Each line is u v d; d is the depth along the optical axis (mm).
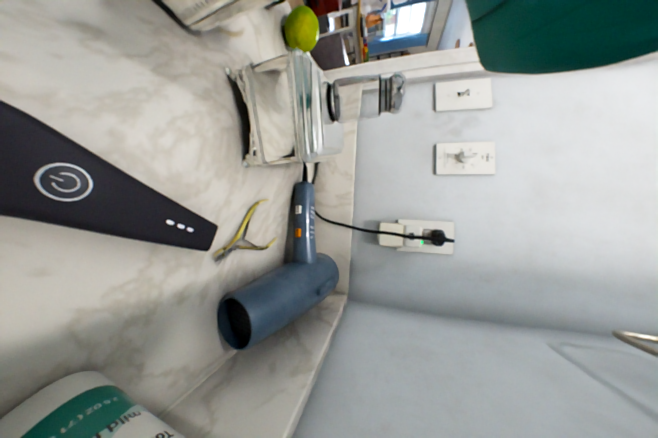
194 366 140
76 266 76
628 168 251
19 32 57
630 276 244
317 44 1211
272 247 256
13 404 59
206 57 139
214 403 127
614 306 248
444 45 4165
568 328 267
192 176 137
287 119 159
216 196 161
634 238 245
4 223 57
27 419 55
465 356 220
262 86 154
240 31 170
